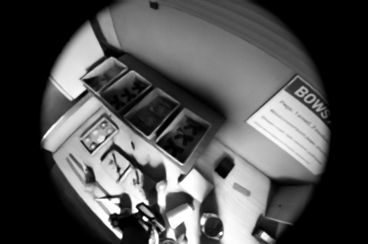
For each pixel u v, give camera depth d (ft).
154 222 0.917
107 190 1.660
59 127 1.651
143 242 0.757
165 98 1.472
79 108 1.799
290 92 0.780
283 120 0.979
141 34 1.298
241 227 1.598
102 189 1.657
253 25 0.166
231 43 0.819
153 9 0.956
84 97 1.760
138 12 1.068
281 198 1.603
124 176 1.661
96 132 1.928
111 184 1.696
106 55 2.097
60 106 1.662
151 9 0.966
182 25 0.934
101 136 1.911
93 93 1.478
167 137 1.323
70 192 3.671
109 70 1.615
